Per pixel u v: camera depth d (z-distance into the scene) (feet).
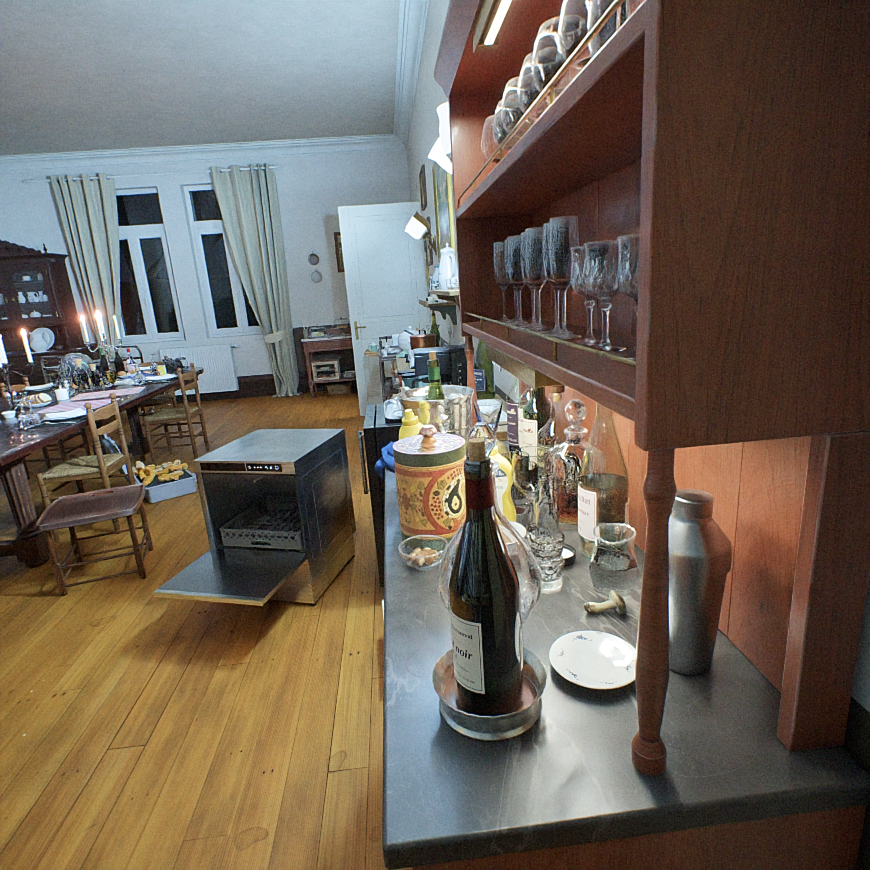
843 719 1.858
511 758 1.936
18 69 15.182
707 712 2.073
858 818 1.829
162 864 4.778
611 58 1.543
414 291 20.212
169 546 11.051
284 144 24.120
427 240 17.705
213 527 8.709
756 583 2.225
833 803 1.757
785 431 1.566
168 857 4.834
